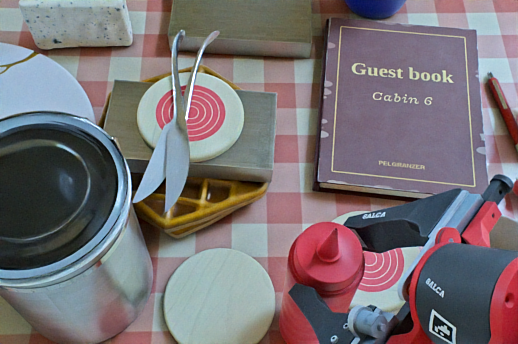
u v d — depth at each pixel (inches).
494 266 11.68
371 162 24.44
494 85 26.97
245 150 22.72
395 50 27.34
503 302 11.10
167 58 27.94
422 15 29.58
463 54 27.30
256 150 22.75
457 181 24.10
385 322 12.97
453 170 24.34
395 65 26.92
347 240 16.33
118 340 21.60
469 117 25.62
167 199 20.82
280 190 24.69
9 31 28.45
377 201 24.55
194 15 27.94
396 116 25.58
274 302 22.02
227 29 27.57
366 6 28.30
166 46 28.29
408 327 13.45
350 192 24.61
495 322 11.17
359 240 17.02
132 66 27.66
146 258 20.81
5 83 26.31
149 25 28.89
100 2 25.94
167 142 22.07
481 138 25.12
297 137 25.98
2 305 22.15
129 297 20.00
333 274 15.85
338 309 17.32
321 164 24.34
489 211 14.46
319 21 29.27
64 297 17.11
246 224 23.91
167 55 28.02
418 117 25.57
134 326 21.85
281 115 26.53
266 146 22.86
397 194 24.47
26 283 15.33
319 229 16.47
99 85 27.08
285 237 23.67
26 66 26.48
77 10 25.98
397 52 27.29
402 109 25.76
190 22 27.72
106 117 23.12
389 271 22.69
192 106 23.14
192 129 22.61
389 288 22.37
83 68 27.52
